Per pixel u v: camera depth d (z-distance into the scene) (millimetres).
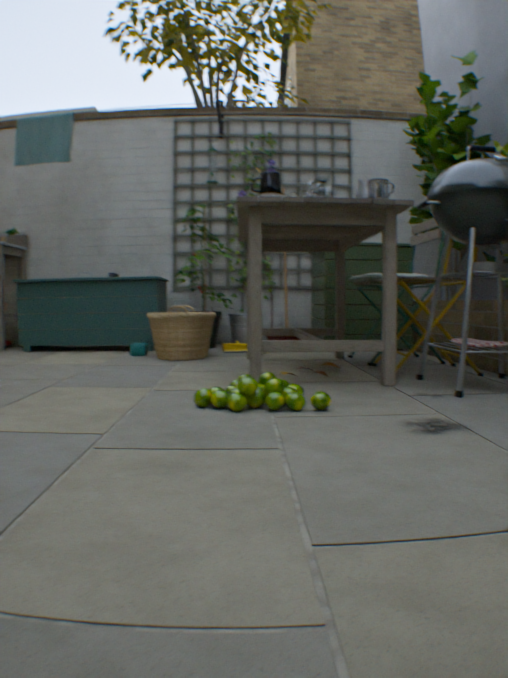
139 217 3965
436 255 4043
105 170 3926
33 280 3372
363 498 814
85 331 3440
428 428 1273
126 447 1121
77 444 1133
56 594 515
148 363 2755
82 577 557
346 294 3349
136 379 2164
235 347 3557
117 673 392
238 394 1503
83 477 913
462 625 452
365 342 1954
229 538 676
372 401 1654
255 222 1895
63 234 3961
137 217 3965
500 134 2915
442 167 3047
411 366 2575
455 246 3082
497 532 662
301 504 795
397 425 1314
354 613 491
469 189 1675
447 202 1763
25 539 645
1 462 976
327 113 3915
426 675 383
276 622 480
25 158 3254
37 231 3953
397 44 8071
